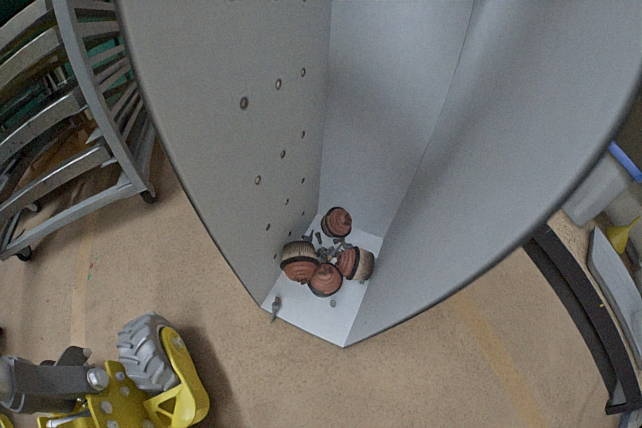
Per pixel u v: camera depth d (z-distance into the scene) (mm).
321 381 286
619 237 246
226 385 271
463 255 82
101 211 493
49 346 216
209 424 221
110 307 324
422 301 107
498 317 333
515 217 52
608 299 170
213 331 331
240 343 322
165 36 73
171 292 369
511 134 63
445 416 224
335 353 317
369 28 200
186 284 384
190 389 200
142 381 179
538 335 283
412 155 300
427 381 273
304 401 263
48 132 481
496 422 189
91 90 226
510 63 65
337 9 196
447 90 211
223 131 146
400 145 298
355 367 301
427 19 163
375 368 298
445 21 155
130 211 499
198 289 380
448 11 145
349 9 191
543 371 225
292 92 210
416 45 191
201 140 130
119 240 435
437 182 172
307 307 370
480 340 307
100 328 289
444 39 170
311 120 283
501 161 69
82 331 271
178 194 544
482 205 79
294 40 171
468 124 123
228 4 93
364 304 326
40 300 277
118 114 424
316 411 252
